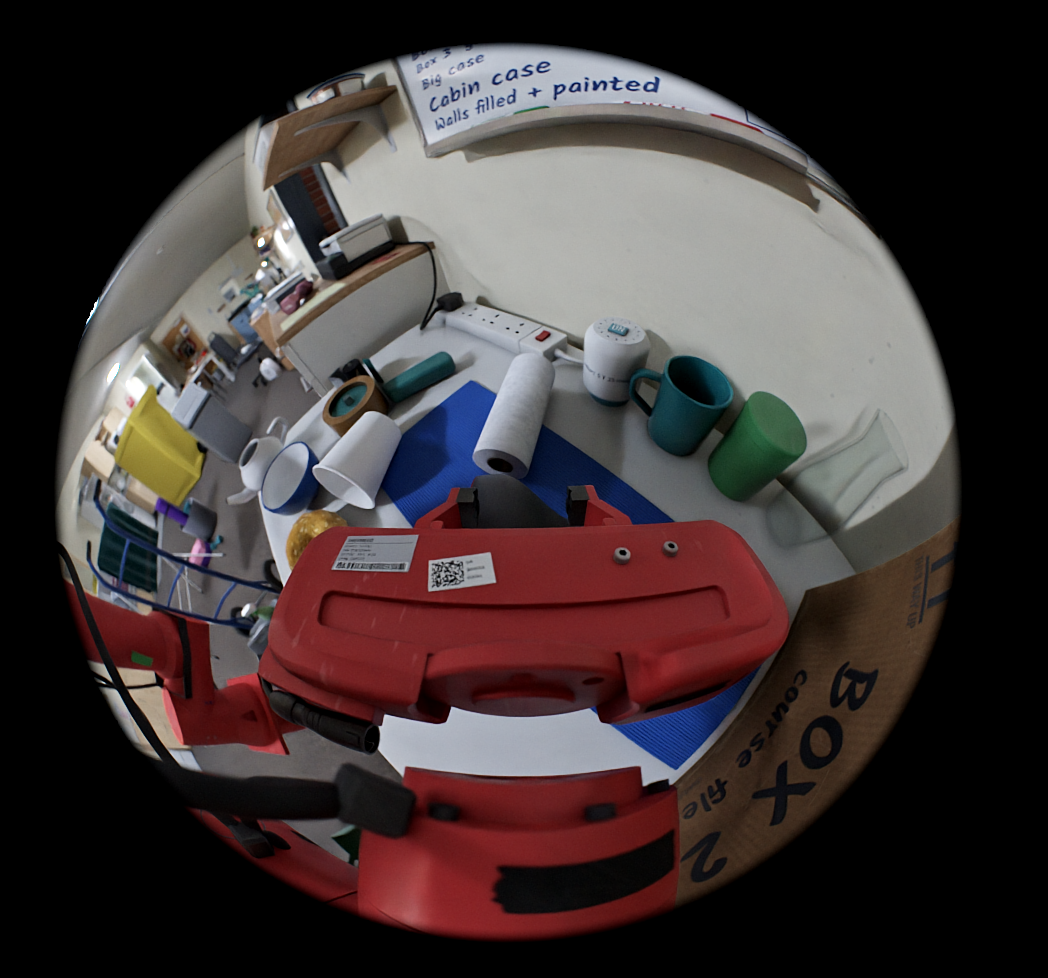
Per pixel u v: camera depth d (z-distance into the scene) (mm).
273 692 56
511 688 61
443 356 393
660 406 265
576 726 197
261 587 902
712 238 142
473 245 384
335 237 347
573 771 173
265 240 1210
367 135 156
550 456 320
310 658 61
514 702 63
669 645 59
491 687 61
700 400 279
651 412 298
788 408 180
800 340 144
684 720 172
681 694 52
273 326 425
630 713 61
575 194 196
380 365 478
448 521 142
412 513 317
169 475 1486
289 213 652
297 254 1203
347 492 334
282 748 236
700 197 109
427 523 128
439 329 497
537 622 78
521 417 279
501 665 53
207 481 1762
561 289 358
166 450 1333
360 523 329
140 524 547
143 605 989
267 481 329
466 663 56
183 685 133
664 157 88
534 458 322
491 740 201
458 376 415
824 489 208
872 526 137
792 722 82
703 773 121
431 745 202
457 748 199
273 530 353
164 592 1301
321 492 364
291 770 623
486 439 273
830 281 66
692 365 251
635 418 330
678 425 254
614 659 60
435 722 72
